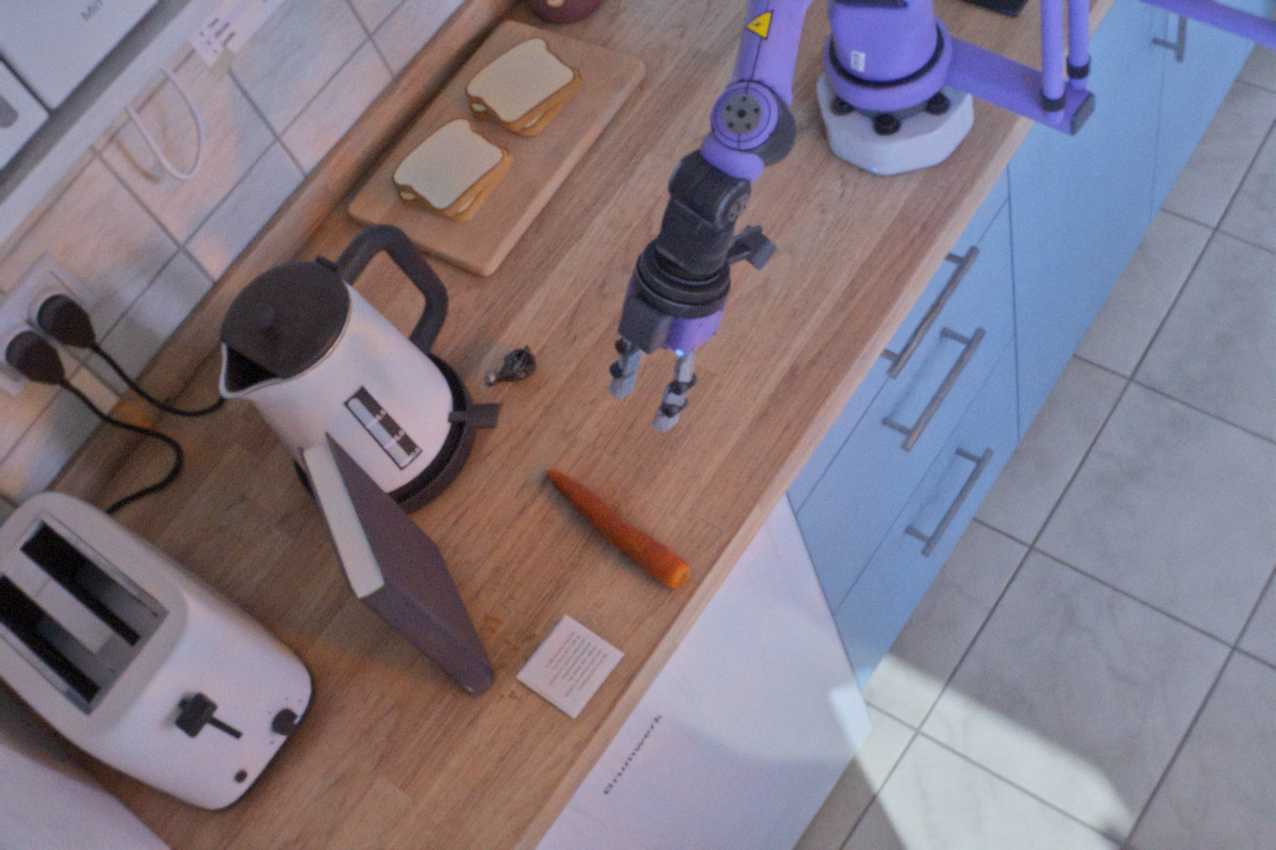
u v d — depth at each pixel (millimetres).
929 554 1657
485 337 1308
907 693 1943
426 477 1222
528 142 1395
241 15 1250
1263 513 1925
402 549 1049
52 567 1128
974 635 1959
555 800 1077
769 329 1228
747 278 1262
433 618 1025
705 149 886
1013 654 1928
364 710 1148
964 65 1204
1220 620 1868
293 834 1108
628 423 1219
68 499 1101
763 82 870
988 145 1265
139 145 1223
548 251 1340
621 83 1402
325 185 1421
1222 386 2039
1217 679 1832
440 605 1070
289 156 1386
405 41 1443
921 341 1428
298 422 1118
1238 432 1996
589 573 1157
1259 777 1750
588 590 1149
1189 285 2138
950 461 1715
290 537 1255
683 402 1027
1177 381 2064
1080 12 1075
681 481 1177
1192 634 1870
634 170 1362
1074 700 1872
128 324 1305
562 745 1087
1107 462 2031
